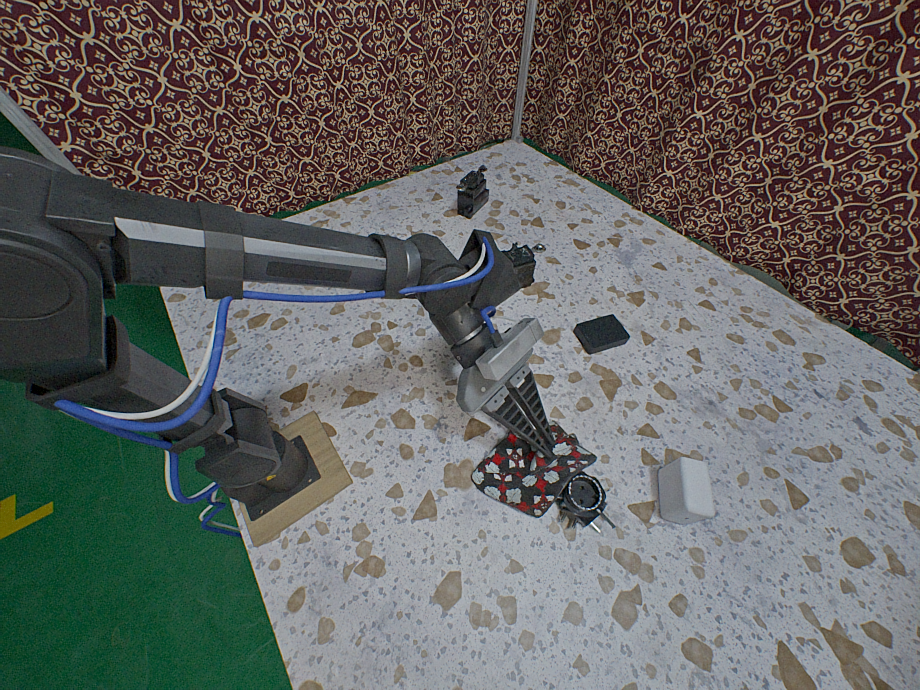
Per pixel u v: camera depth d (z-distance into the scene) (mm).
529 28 917
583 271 791
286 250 243
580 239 858
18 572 1036
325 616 422
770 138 667
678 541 477
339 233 292
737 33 628
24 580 1025
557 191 982
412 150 1003
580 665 401
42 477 1193
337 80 775
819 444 563
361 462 530
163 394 279
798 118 628
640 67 787
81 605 994
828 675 401
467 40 879
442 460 534
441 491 508
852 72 555
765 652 411
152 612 989
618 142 917
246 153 769
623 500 507
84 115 583
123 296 1684
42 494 1162
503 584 444
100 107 590
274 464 398
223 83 667
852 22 527
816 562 466
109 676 910
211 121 694
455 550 465
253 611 995
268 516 473
